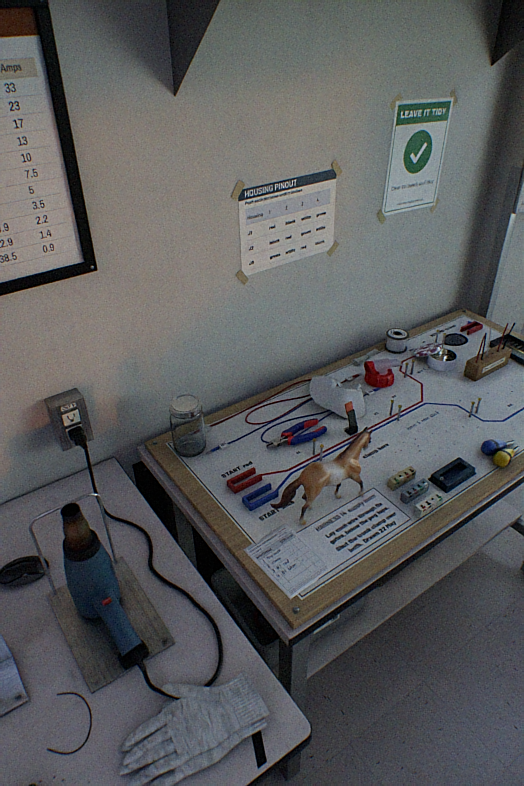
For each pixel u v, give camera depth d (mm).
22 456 1180
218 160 1121
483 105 1503
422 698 1640
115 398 1251
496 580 1973
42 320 1064
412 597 1675
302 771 1485
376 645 1780
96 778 770
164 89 991
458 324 1783
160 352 1264
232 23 1004
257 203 1225
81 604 941
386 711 1611
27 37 829
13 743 807
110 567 942
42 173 935
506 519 1919
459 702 1628
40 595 1014
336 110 1230
